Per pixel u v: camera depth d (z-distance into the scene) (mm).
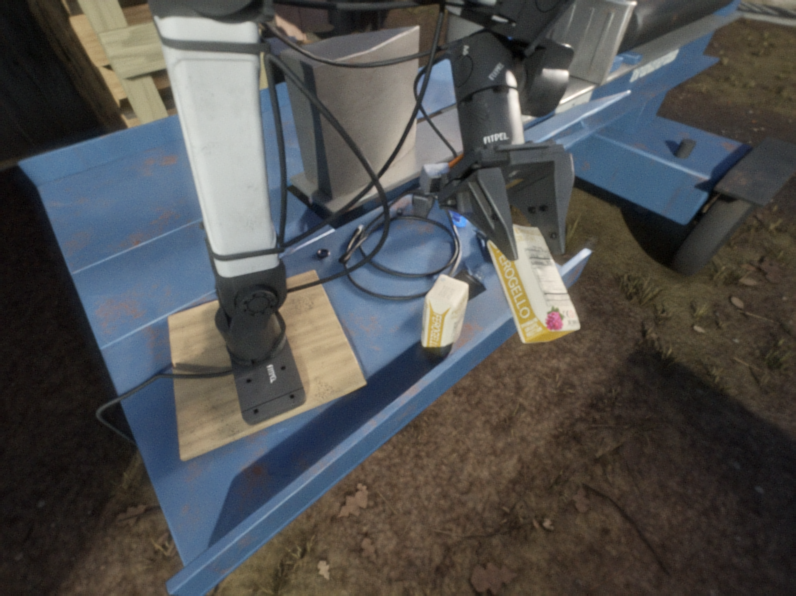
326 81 527
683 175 1234
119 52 763
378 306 528
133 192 726
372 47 551
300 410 421
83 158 768
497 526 941
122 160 806
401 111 679
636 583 861
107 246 623
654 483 997
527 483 1004
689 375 1203
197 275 575
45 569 900
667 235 1647
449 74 953
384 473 1027
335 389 435
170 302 540
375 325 506
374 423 366
